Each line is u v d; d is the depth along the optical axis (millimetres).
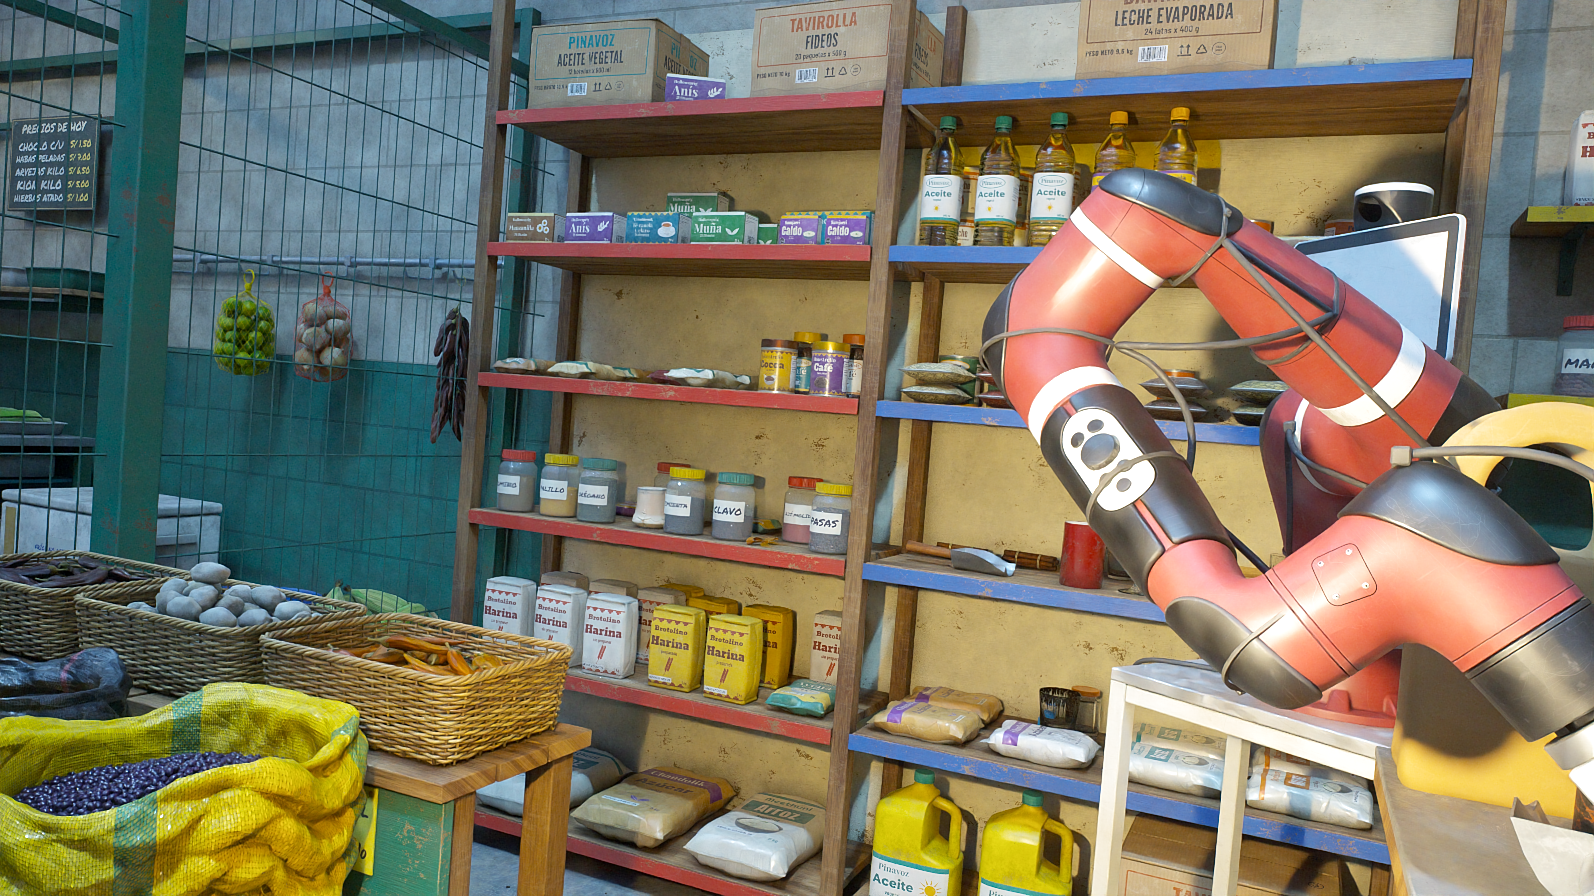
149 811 946
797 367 2579
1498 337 2201
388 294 3423
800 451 2806
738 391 2433
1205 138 2386
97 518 2053
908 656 2647
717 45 2906
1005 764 2193
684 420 2948
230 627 1455
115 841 931
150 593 1672
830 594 2772
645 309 2999
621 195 3031
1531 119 2178
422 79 3365
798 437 2809
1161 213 959
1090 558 2175
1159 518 822
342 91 3503
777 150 2803
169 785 959
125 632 1471
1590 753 641
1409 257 1232
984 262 2203
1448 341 1174
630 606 2637
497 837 2834
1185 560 794
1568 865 698
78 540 3330
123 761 1189
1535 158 2175
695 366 2934
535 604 2792
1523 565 668
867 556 2333
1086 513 890
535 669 1370
